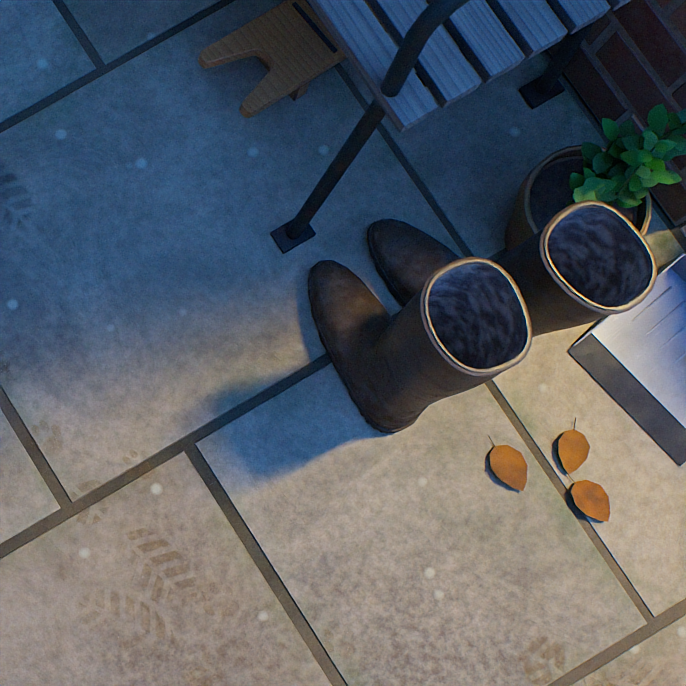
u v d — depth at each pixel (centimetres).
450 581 153.1
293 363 158.1
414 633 152.2
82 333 159.5
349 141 130.4
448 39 118.8
